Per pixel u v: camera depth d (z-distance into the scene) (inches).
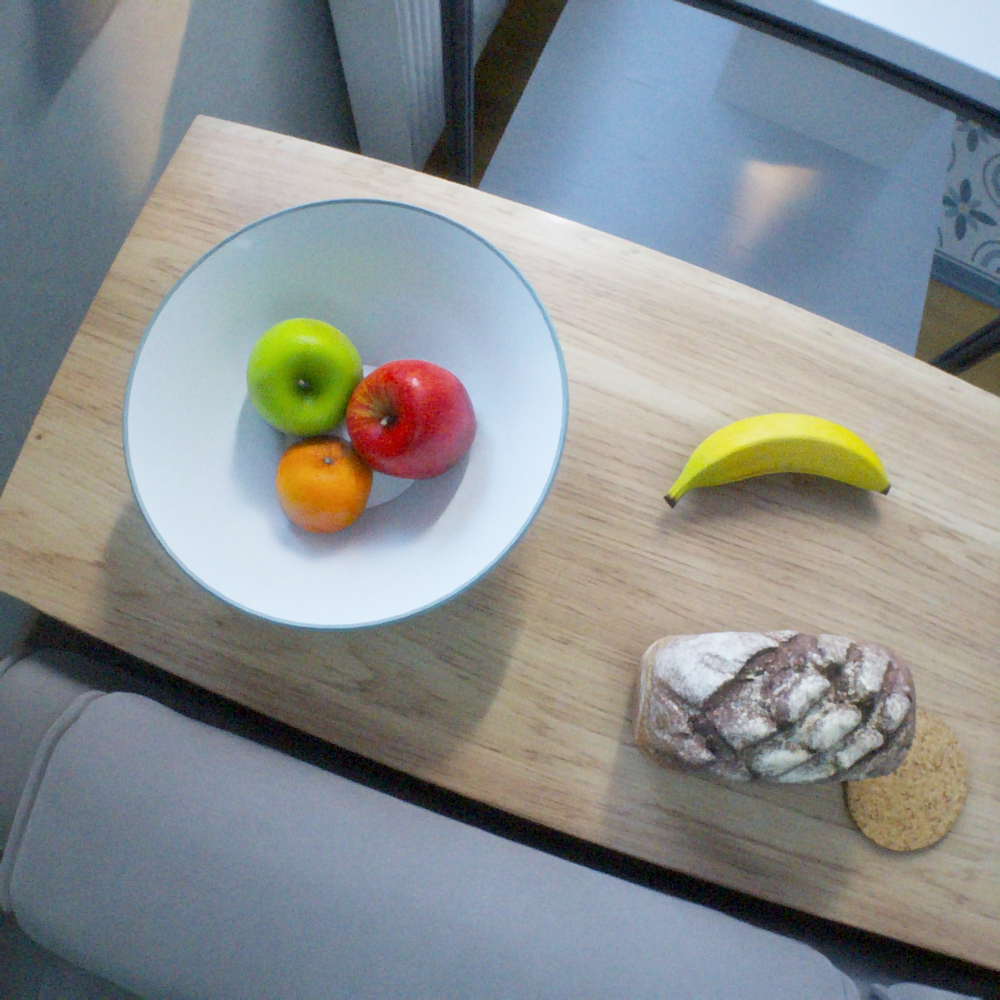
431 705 18.29
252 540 17.28
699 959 14.30
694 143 46.27
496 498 16.91
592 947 14.15
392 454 16.31
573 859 22.76
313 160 20.99
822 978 14.60
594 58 47.55
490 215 20.60
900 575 18.75
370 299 18.67
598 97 46.92
